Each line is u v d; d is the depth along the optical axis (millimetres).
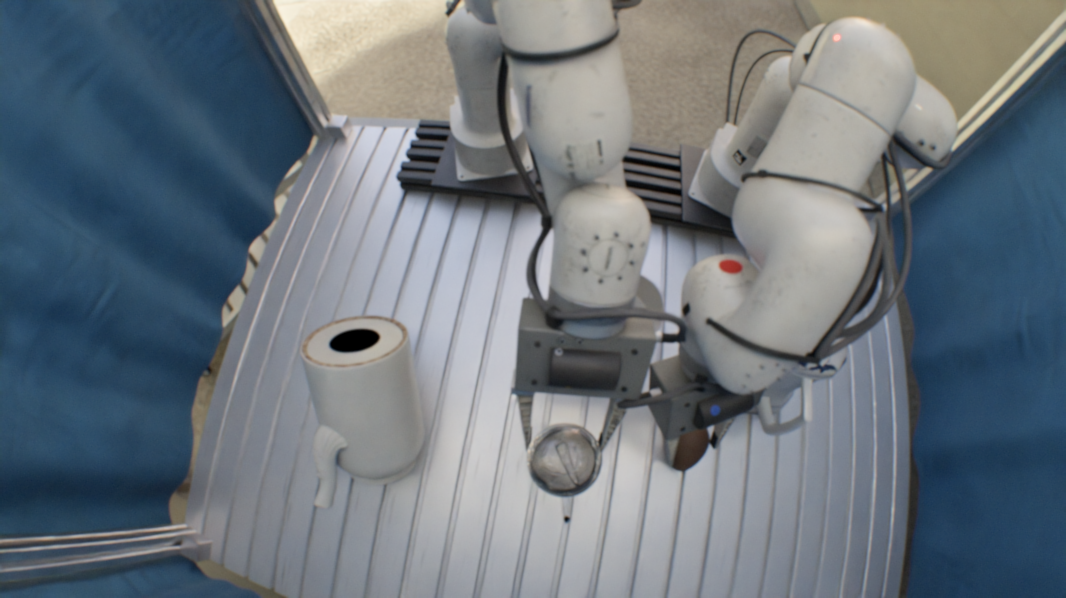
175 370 527
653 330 354
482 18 292
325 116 745
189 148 466
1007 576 256
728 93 636
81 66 263
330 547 496
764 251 251
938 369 511
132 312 421
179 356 526
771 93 434
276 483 528
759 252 260
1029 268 342
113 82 311
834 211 210
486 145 600
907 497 489
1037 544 232
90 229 345
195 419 1233
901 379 568
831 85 199
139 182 400
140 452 427
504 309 630
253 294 646
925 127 225
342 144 769
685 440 500
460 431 563
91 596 254
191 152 473
